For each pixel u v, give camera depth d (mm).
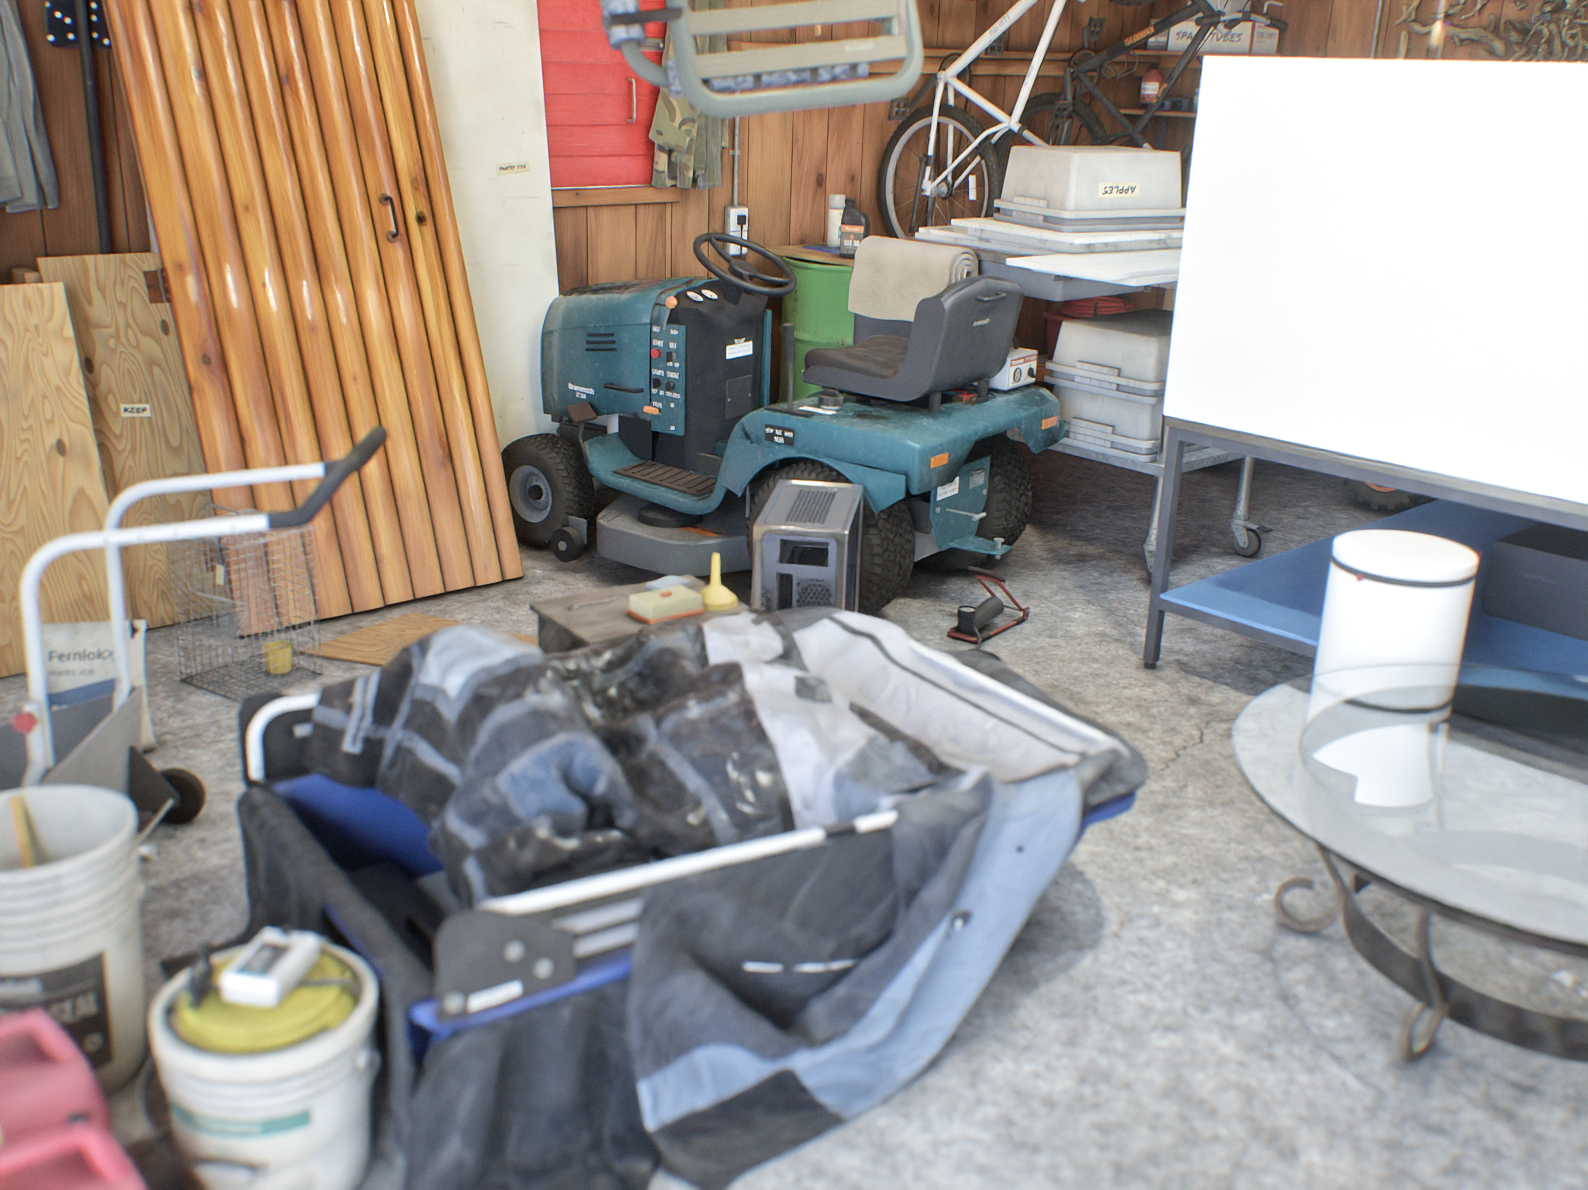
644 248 5952
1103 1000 2905
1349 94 3722
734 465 4720
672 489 5007
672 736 2924
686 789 2830
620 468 5161
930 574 5247
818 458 4512
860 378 4667
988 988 2929
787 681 3139
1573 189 3407
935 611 4900
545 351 5433
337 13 4722
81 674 3676
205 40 4467
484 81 5249
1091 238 5039
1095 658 4559
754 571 4063
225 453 4453
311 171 4644
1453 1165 2509
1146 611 4962
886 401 5048
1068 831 2766
